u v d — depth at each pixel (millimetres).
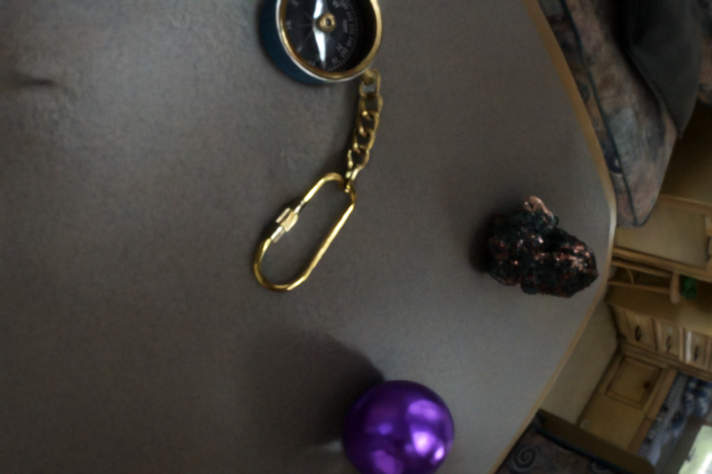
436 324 201
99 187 115
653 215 1263
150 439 135
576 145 243
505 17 191
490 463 263
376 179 167
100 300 120
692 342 1639
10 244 102
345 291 169
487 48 187
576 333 293
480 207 202
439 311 200
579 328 295
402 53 163
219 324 143
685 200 1086
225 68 128
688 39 680
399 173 172
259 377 155
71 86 104
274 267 151
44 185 105
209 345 142
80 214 113
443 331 205
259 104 137
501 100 198
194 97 125
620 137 816
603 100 766
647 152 875
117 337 124
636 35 643
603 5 684
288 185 148
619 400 2036
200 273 137
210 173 133
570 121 236
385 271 178
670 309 1675
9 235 101
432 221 187
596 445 797
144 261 126
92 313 119
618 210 964
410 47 164
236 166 137
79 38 102
